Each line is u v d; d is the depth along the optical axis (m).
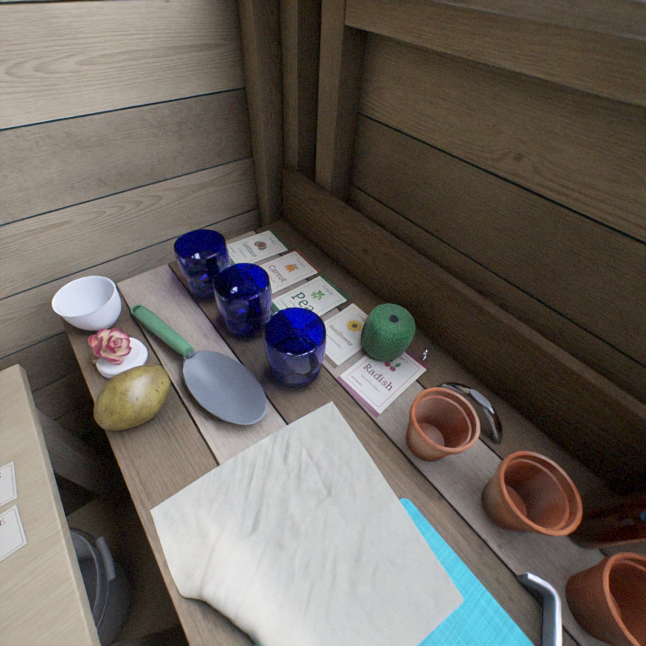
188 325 0.551
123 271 0.675
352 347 0.532
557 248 0.400
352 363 0.517
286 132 0.642
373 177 0.581
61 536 0.440
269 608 0.313
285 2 0.497
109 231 0.609
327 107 0.527
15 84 0.424
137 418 0.404
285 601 0.321
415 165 0.503
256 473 0.406
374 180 0.582
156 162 0.585
